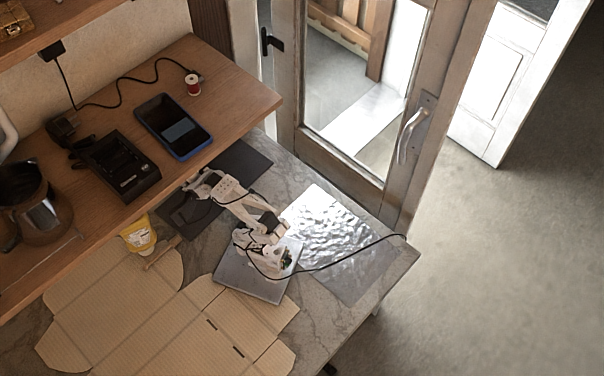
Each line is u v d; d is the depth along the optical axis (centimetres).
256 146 138.9
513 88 194.4
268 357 107.8
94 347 109.1
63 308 113.9
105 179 83.5
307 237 123.6
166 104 95.2
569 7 159.3
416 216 213.8
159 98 96.0
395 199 132.1
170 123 92.7
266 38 125.0
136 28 97.0
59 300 114.9
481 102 209.6
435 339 185.7
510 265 201.4
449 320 189.5
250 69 130.2
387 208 137.8
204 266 119.6
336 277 117.9
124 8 92.4
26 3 61.7
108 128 93.6
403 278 198.7
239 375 105.8
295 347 109.2
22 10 58.2
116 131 89.0
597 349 183.4
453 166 227.7
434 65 94.2
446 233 209.3
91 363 107.3
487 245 206.3
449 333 186.8
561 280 197.9
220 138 92.1
